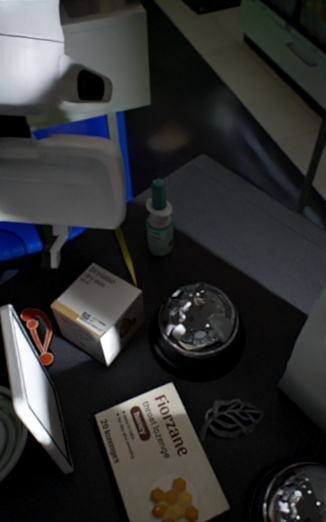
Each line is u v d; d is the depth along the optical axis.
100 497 0.372
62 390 0.431
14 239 1.530
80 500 0.371
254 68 2.730
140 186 2.080
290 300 0.491
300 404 0.412
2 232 1.525
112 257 0.533
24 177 0.374
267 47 2.632
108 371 0.442
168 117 2.422
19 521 0.362
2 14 0.304
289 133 2.316
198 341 0.405
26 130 0.694
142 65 1.049
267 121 2.385
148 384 0.433
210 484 0.355
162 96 2.553
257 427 0.406
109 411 0.393
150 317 0.480
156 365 0.445
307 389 0.385
